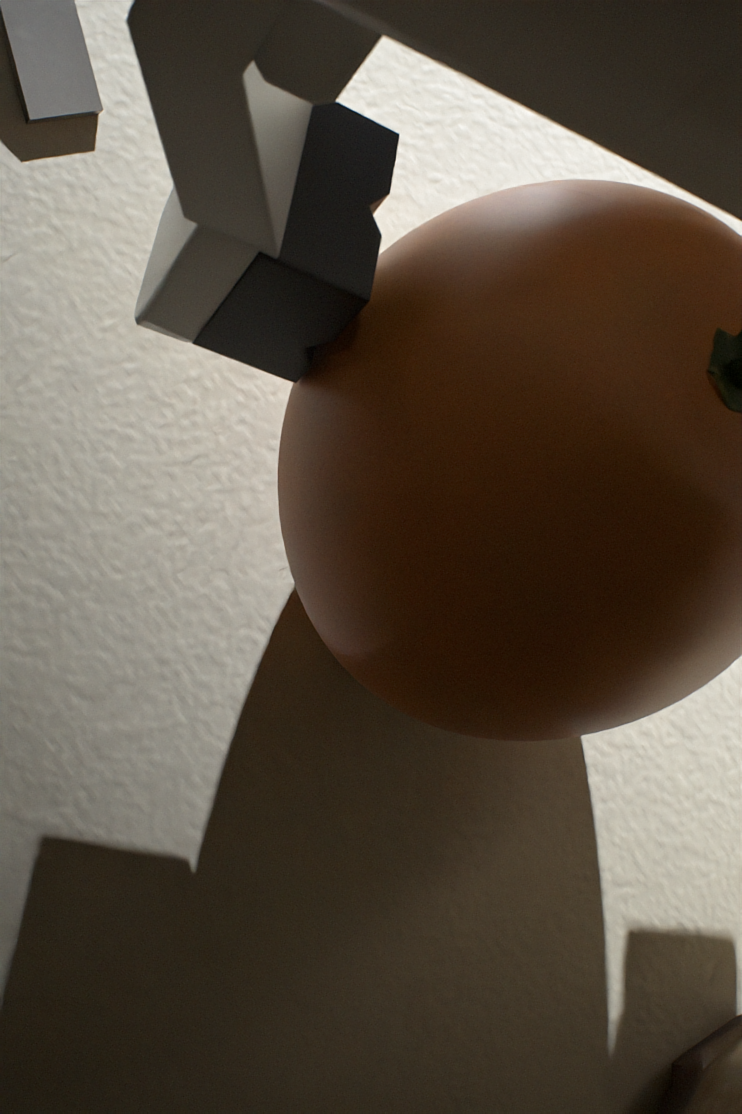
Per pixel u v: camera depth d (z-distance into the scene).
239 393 0.143
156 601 0.134
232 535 0.139
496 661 0.107
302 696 0.138
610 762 0.149
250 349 0.114
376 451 0.107
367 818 0.137
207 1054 0.125
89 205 0.141
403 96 0.160
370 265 0.107
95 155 0.143
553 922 0.142
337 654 0.119
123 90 0.146
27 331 0.136
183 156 0.093
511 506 0.101
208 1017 0.126
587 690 0.109
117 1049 0.123
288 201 0.104
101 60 0.146
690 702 0.155
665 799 0.151
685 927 0.148
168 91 0.088
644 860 0.148
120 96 0.146
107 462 0.136
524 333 0.102
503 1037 0.137
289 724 0.136
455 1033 0.135
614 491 0.099
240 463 0.141
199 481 0.139
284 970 0.130
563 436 0.099
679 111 0.072
